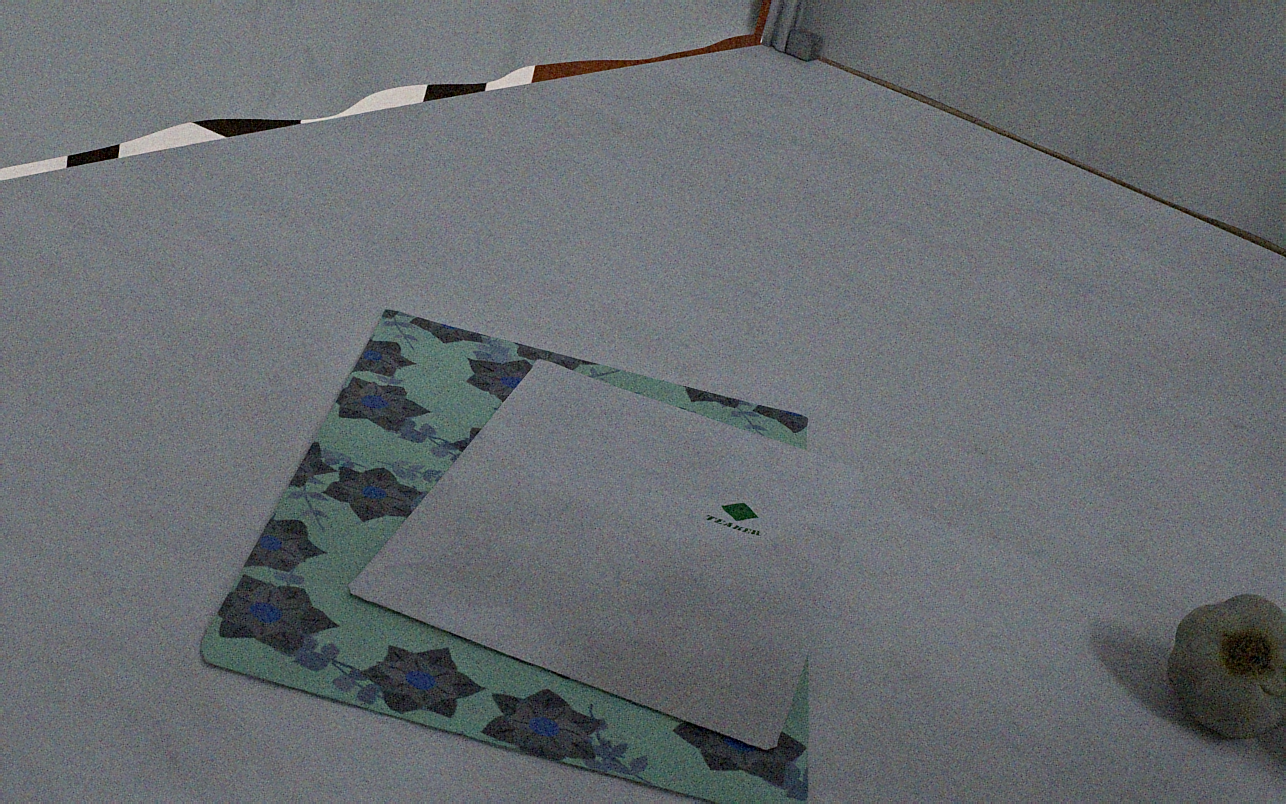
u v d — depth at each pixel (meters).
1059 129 1.093
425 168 0.845
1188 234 0.991
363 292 0.700
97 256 0.688
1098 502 0.644
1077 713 0.510
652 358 0.692
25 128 0.754
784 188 0.918
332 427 0.592
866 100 1.118
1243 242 1.000
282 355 0.638
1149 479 0.671
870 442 0.657
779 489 0.604
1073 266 0.893
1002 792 0.468
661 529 0.566
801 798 0.450
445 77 0.975
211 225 0.736
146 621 0.477
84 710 0.437
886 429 0.670
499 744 0.452
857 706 0.496
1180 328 0.839
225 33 0.836
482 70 0.987
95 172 0.767
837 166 0.972
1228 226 1.204
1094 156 1.080
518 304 0.717
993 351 0.764
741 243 0.829
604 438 0.617
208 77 0.842
